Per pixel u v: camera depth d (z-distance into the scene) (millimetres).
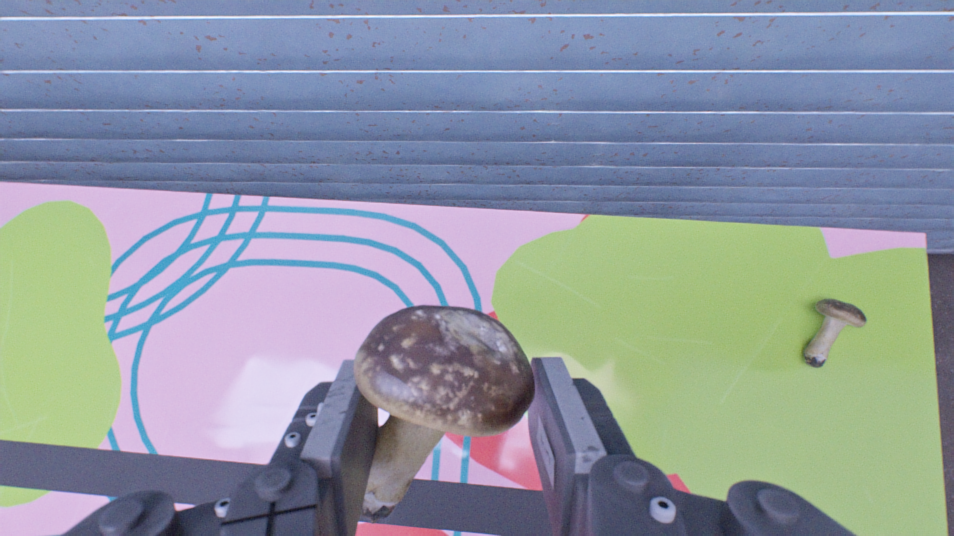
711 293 413
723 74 457
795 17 381
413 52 431
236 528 63
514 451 400
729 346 406
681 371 404
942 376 1075
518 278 422
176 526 66
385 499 112
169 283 434
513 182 746
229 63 459
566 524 83
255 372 419
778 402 397
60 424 419
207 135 612
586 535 73
